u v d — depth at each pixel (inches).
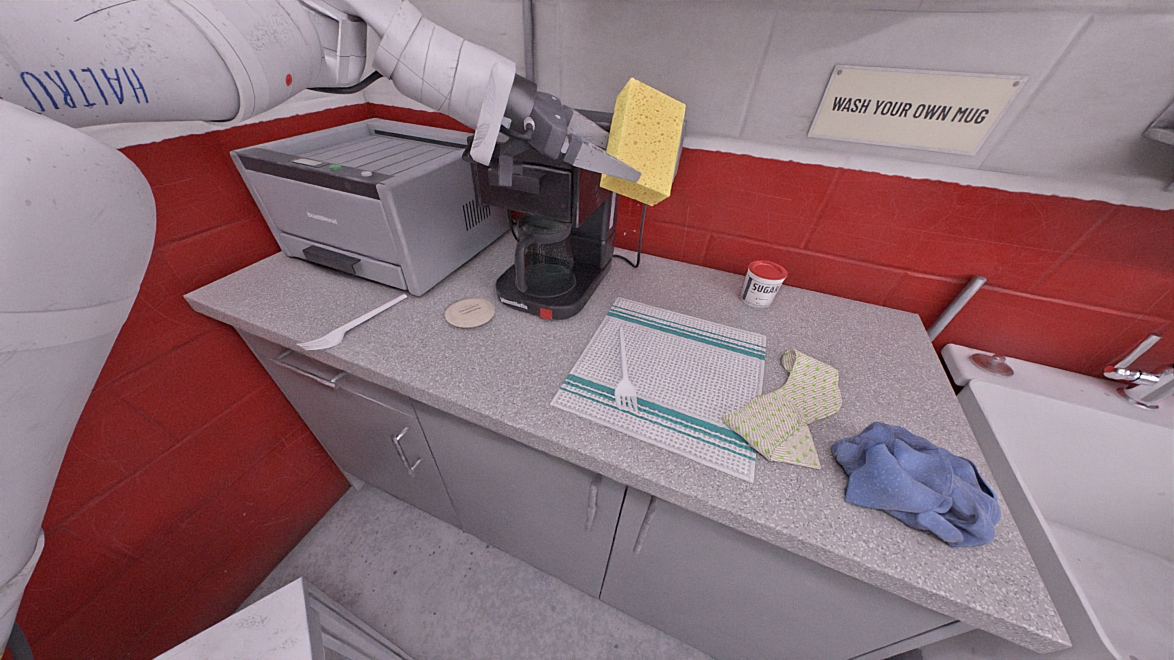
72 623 31.10
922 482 18.43
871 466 18.86
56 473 7.57
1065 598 18.86
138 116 8.71
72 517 29.26
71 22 7.25
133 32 7.89
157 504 34.09
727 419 22.31
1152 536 30.72
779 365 26.90
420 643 42.46
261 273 33.71
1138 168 22.91
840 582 21.50
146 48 8.07
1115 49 20.73
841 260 32.17
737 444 21.65
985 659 22.14
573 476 26.49
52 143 5.37
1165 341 27.22
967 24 22.12
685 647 42.94
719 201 33.15
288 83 10.75
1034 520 21.32
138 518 33.10
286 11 10.59
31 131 5.28
